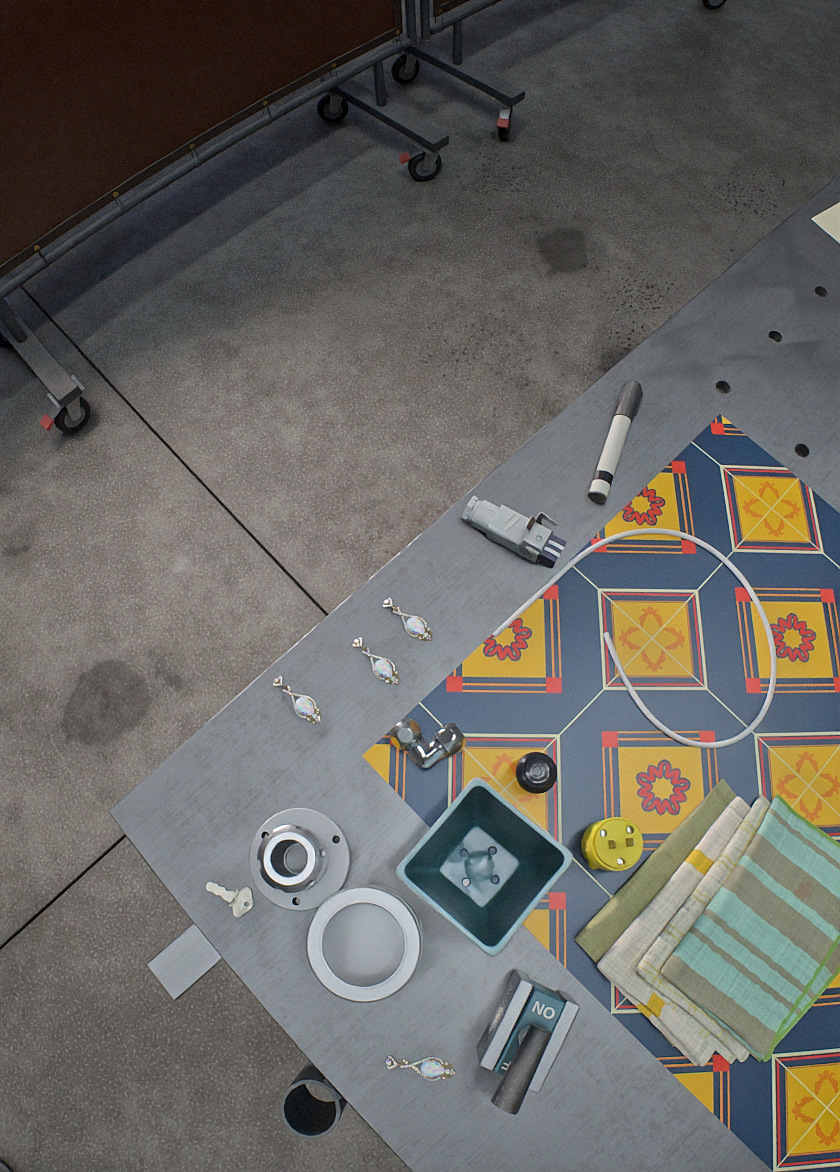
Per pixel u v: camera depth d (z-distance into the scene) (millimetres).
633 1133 483
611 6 2348
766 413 695
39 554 1635
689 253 1879
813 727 584
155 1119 1212
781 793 566
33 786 1445
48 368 1640
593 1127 487
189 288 1900
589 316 1807
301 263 1911
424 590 643
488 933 502
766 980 504
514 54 2239
